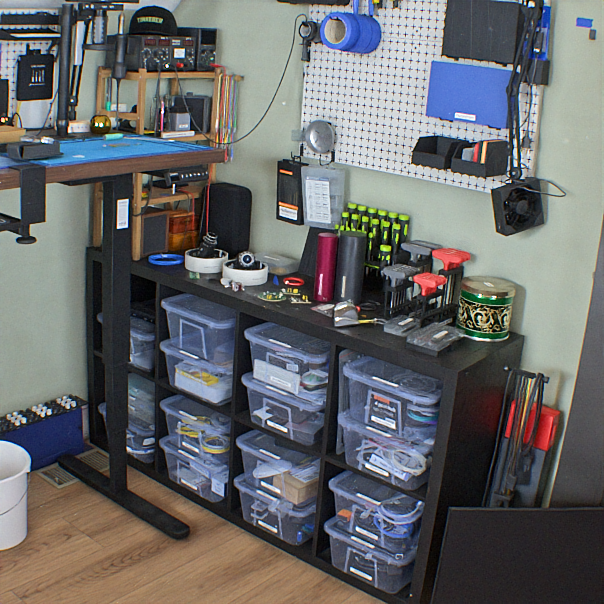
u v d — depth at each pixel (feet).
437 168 7.387
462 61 7.483
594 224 7.047
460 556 6.725
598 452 7.033
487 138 7.485
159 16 8.746
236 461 8.665
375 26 7.882
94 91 9.272
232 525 8.774
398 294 7.886
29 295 9.278
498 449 7.835
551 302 7.459
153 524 8.571
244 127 9.447
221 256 9.036
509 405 7.394
